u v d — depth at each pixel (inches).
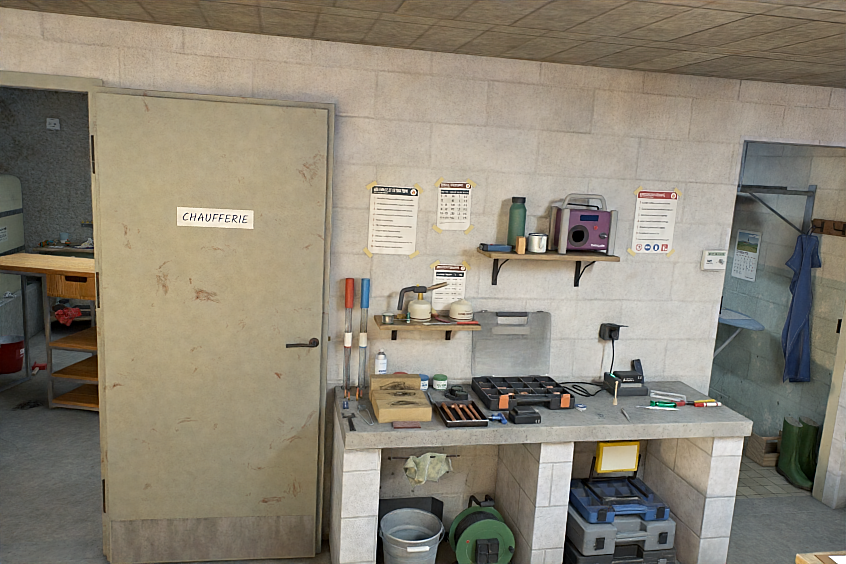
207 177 106.21
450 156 118.54
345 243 117.53
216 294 109.86
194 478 115.23
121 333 108.90
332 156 109.46
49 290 176.75
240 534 118.30
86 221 261.12
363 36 104.54
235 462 115.73
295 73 110.51
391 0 80.31
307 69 110.81
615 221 119.47
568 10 80.30
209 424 113.81
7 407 182.48
